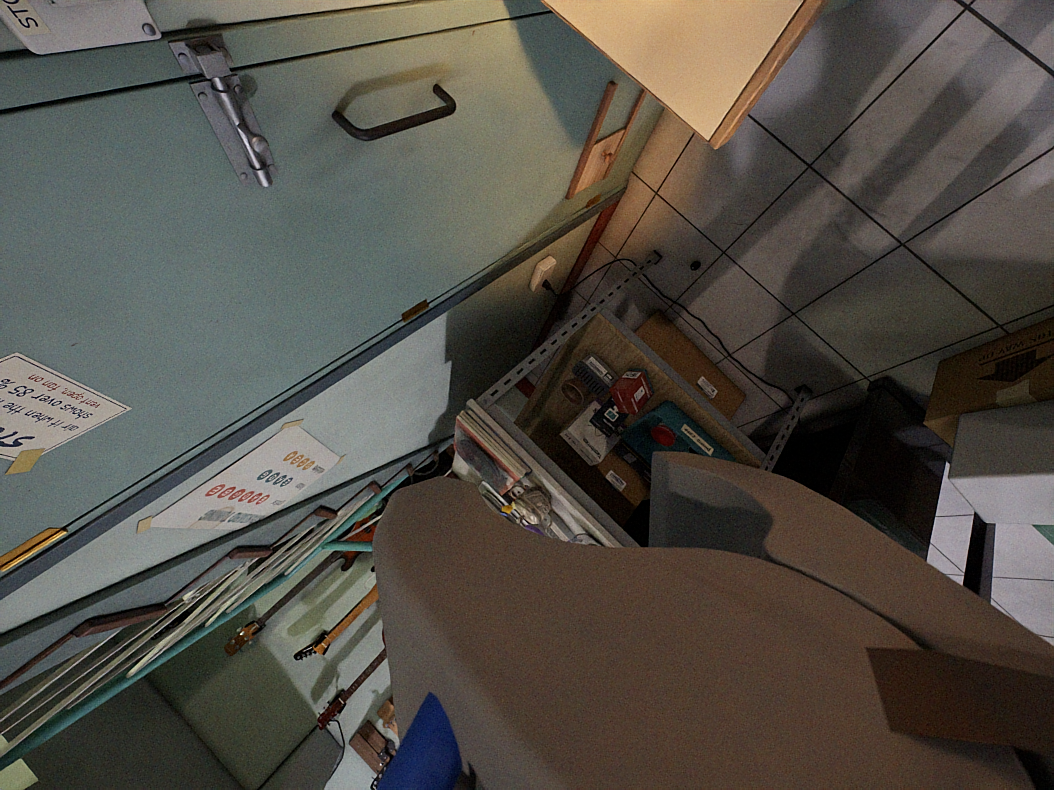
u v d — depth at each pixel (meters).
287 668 2.350
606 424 1.255
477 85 0.499
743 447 1.112
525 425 2.138
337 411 0.902
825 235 0.984
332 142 0.410
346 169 0.446
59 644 0.692
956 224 0.816
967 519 1.220
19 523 0.470
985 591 0.888
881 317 1.019
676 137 1.066
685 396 1.124
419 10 0.375
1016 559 1.199
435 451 2.114
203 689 2.211
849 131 0.833
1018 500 0.660
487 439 0.901
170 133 0.306
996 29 0.641
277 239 0.447
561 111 0.680
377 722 2.372
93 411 0.433
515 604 0.050
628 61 0.356
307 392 0.725
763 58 0.295
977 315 0.888
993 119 0.699
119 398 0.446
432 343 1.026
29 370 0.355
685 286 1.355
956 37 0.670
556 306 1.780
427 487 0.106
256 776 2.137
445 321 0.983
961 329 0.924
